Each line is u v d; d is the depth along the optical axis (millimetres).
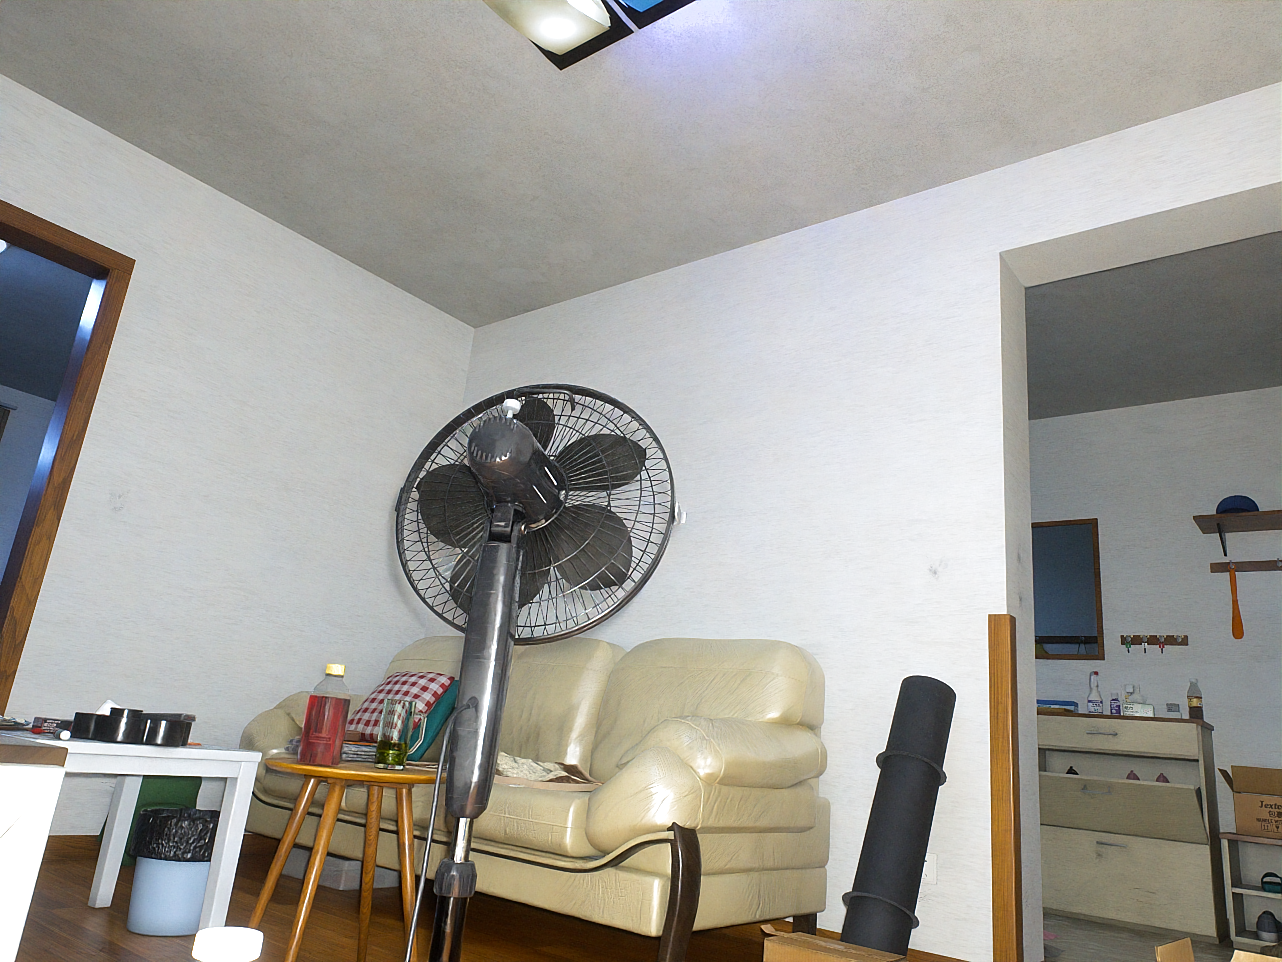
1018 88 2792
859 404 3236
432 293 4491
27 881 793
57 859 3072
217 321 3723
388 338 4388
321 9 2759
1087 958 3199
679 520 1334
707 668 2865
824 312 3446
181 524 3522
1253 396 4621
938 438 3011
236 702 3616
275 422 3877
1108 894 4090
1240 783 3950
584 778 2916
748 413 3533
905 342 3192
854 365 3295
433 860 2600
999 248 3071
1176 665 4493
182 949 2124
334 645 3983
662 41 2749
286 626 3817
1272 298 3790
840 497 3176
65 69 3141
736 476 3482
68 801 3122
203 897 2286
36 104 3278
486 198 3648
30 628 3089
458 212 3766
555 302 4456
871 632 2962
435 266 4226
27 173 3231
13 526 6488
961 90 2823
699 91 2941
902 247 3313
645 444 3825
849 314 3373
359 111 3204
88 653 3220
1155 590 4644
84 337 3370
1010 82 2771
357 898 2944
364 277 4316
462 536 4401
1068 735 4293
